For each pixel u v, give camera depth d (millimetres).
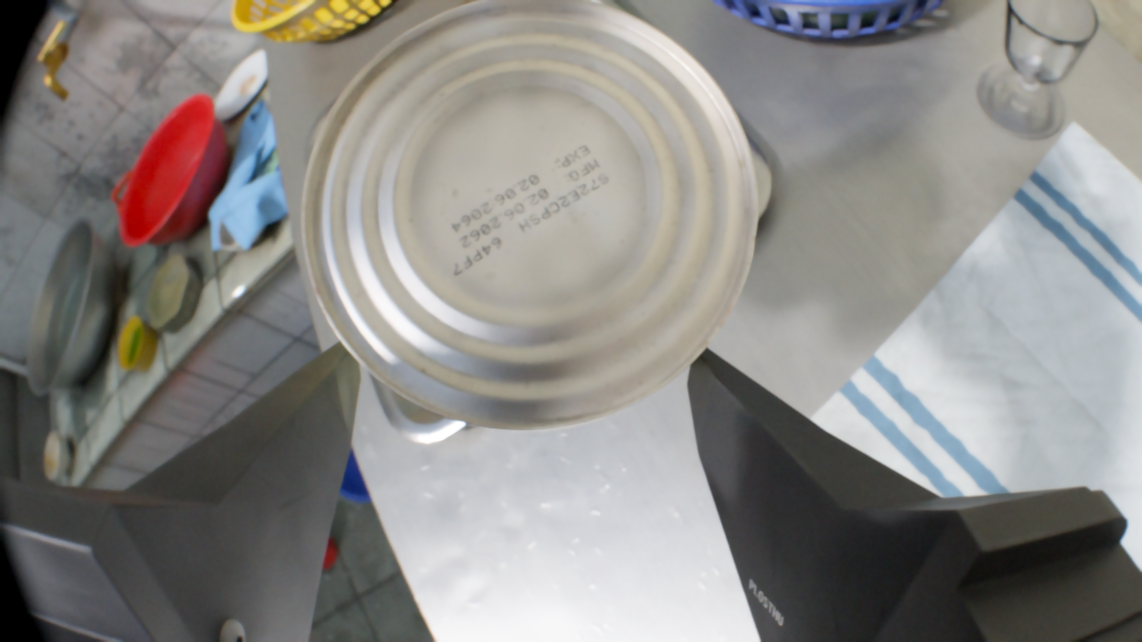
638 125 106
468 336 95
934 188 351
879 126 370
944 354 321
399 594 1116
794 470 91
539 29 105
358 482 1171
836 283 346
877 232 350
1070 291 316
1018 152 348
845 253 350
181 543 51
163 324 869
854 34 358
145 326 894
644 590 316
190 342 894
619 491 334
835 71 388
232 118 1060
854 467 90
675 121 108
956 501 72
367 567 1145
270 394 86
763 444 99
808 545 88
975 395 312
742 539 108
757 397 109
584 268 101
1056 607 57
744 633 300
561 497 339
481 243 97
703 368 122
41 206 912
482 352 95
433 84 99
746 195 110
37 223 929
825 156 370
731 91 397
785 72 394
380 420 375
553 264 100
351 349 87
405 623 1096
